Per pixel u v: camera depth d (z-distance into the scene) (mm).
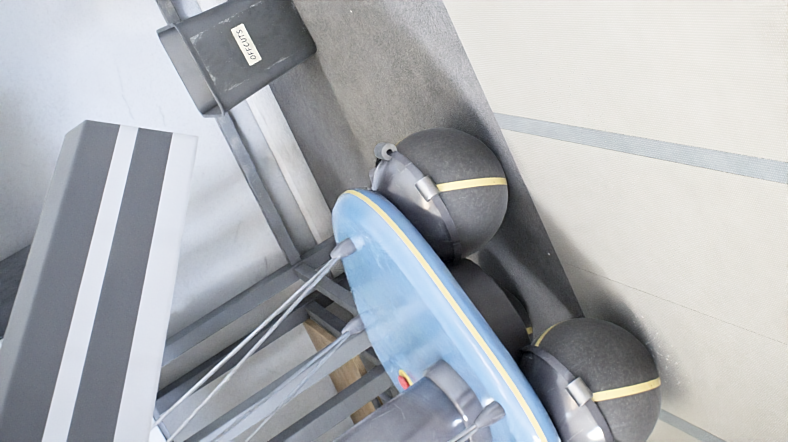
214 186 2872
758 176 1309
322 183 2928
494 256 2151
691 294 1575
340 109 2503
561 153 1699
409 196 1787
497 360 1635
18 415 100
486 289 1812
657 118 1429
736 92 1266
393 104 2209
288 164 2939
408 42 1995
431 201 1775
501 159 1904
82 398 103
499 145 1883
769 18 1160
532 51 1620
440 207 1768
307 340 3008
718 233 1440
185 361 2871
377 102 2280
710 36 1256
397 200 1799
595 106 1545
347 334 2072
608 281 1778
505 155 1883
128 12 2753
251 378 2949
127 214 121
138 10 2762
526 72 1667
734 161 1334
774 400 1526
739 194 1358
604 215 1680
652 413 1689
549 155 1736
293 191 2955
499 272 2170
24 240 2686
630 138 1509
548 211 1838
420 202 1779
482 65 1780
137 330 110
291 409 3002
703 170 1399
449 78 1922
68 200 121
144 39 2773
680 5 1275
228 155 2882
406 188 1791
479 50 1763
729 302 1500
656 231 1572
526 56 1642
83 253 116
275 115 2915
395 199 1802
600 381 1661
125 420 102
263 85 2376
